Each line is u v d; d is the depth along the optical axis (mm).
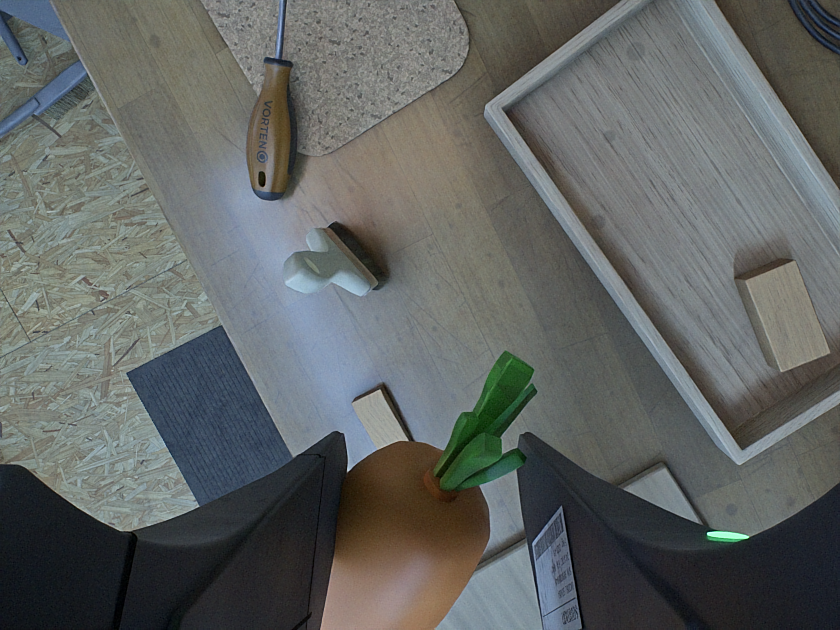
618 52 420
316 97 439
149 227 1387
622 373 455
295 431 480
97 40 447
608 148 429
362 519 134
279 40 406
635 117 425
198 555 65
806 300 415
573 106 427
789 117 389
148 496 1484
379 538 131
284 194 454
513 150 414
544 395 462
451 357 463
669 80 420
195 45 443
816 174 393
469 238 449
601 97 425
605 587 82
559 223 443
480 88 433
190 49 444
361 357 468
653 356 452
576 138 430
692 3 391
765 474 459
